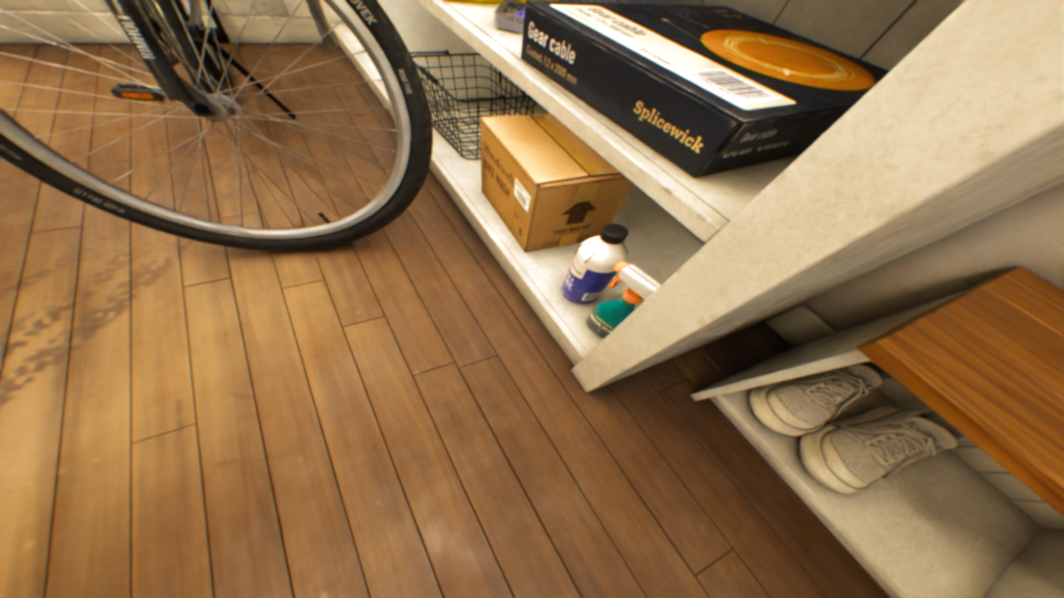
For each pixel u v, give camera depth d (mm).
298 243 797
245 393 618
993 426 316
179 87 520
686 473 633
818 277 314
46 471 516
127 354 632
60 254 739
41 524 480
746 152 303
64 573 455
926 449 527
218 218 855
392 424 619
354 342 704
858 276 642
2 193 816
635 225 904
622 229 533
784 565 565
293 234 784
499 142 664
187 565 474
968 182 156
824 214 198
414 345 717
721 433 688
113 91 842
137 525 492
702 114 272
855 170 177
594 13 371
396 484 564
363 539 516
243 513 516
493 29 476
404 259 854
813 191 197
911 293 609
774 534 591
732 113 255
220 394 612
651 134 320
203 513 510
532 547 537
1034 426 322
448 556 517
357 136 1148
